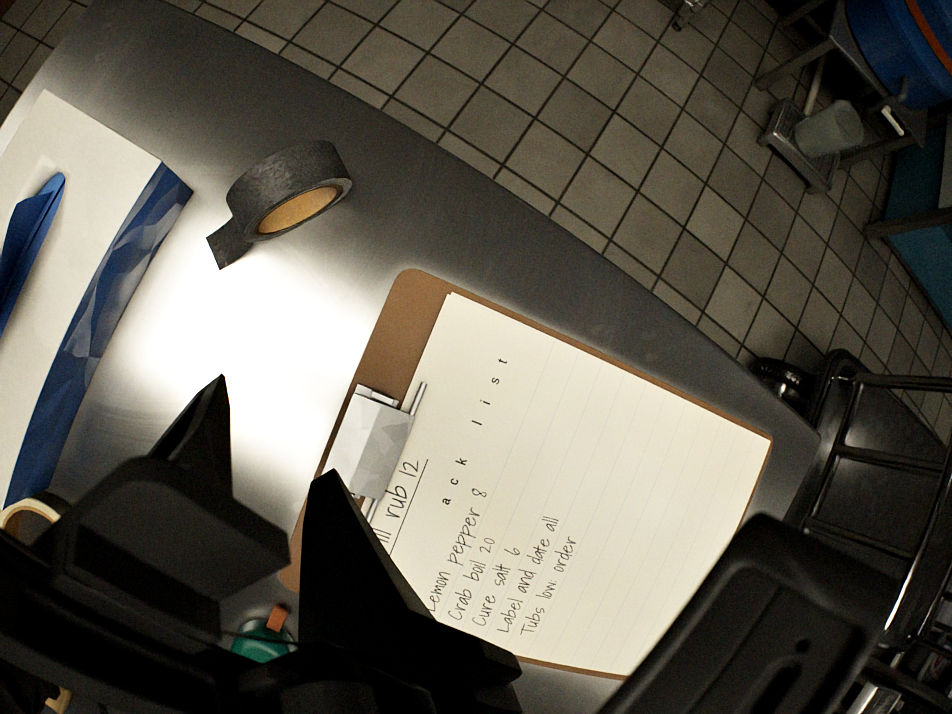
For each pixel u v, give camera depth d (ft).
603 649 1.248
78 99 1.013
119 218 0.846
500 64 4.136
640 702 0.183
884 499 3.826
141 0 1.030
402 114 4.009
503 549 1.198
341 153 1.141
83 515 0.205
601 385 1.231
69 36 0.992
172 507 0.215
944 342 5.214
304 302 1.134
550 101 4.212
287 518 1.132
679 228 4.421
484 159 4.124
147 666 0.224
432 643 0.428
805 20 4.517
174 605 0.231
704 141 4.471
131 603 0.211
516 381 1.197
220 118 1.089
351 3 3.910
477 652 0.408
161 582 0.233
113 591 0.202
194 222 1.087
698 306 4.458
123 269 0.950
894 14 2.732
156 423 1.078
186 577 0.246
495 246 1.203
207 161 1.088
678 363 1.284
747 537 0.200
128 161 0.845
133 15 1.029
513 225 1.209
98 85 1.023
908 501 3.909
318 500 0.560
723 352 1.310
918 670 4.289
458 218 1.188
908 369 5.041
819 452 3.639
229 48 1.085
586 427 1.227
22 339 0.809
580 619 1.235
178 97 1.068
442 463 1.172
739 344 4.541
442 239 1.183
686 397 1.278
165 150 1.068
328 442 1.136
